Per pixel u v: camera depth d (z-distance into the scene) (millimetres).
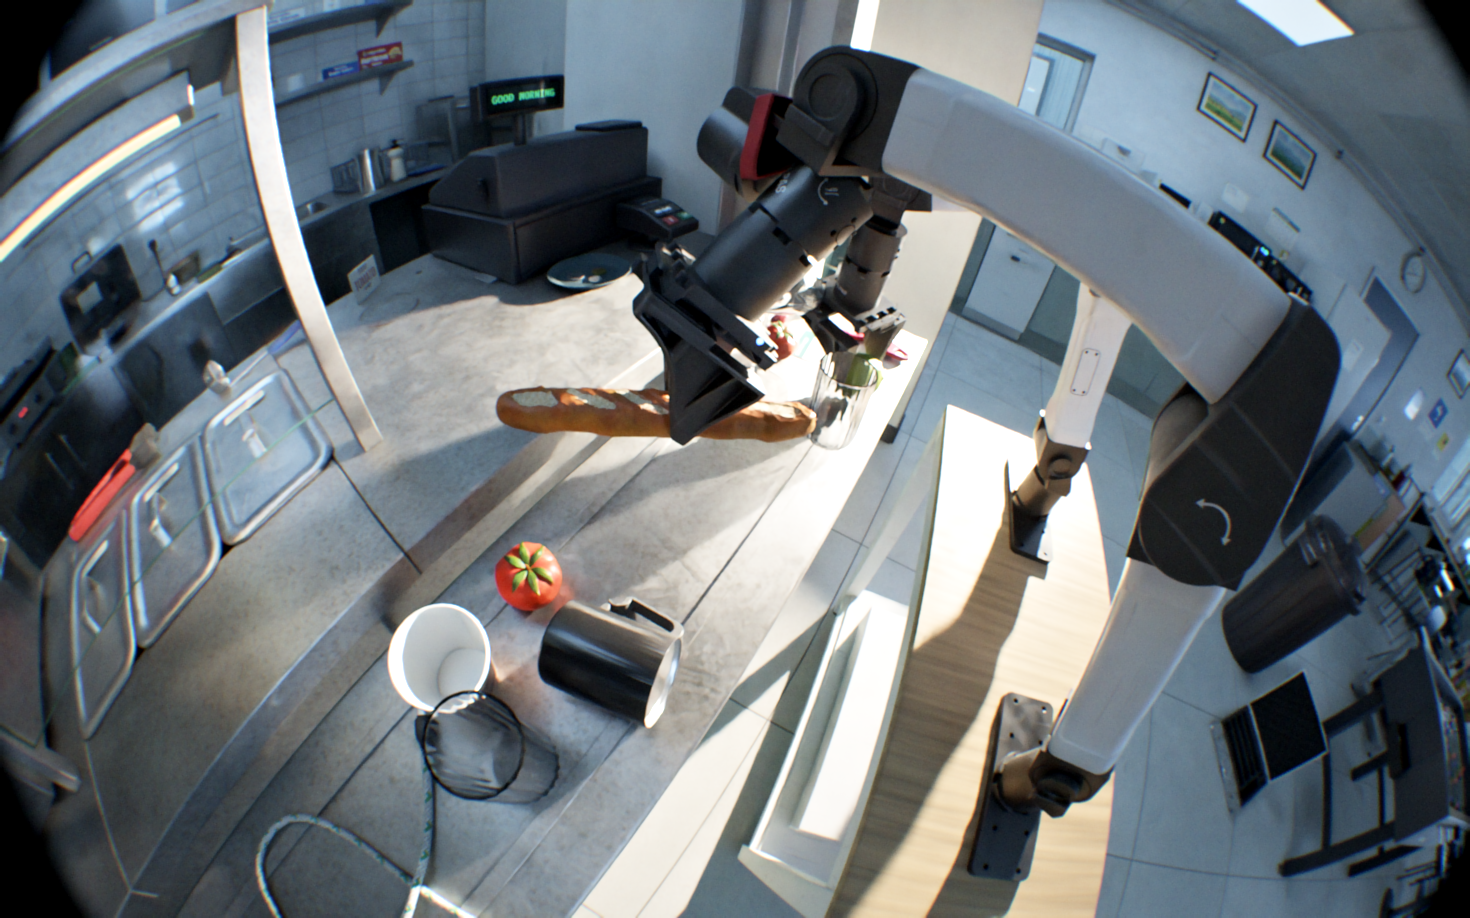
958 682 414
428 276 641
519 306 582
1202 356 113
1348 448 1301
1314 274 1301
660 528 428
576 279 640
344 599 263
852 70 159
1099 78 1722
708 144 253
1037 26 698
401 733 249
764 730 1029
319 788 190
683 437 324
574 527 411
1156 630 167
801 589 1334
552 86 510
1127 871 676
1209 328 107
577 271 666
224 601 216
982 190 158
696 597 383
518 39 1382
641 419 316
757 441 527
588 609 298
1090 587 512
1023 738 360
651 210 698
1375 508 1020
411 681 244
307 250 988
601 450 487
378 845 180
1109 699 202
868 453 539
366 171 1066
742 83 596
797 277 262
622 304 608
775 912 701
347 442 370
